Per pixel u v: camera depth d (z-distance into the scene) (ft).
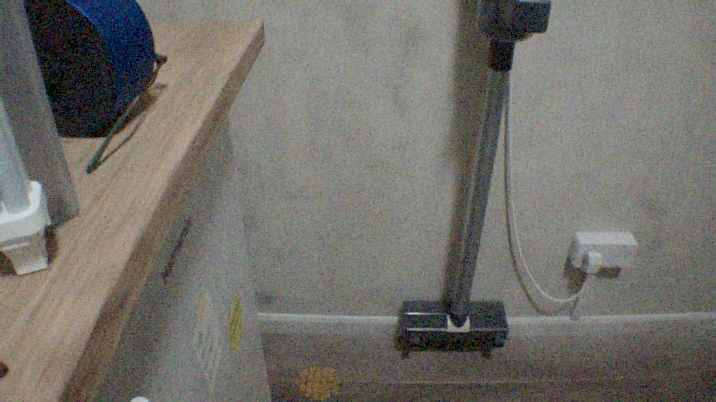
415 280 4.124
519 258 3.966
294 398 3.933
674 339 4.292
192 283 1.709
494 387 3.991
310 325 4.393
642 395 3.844
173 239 1.530
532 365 4.152
